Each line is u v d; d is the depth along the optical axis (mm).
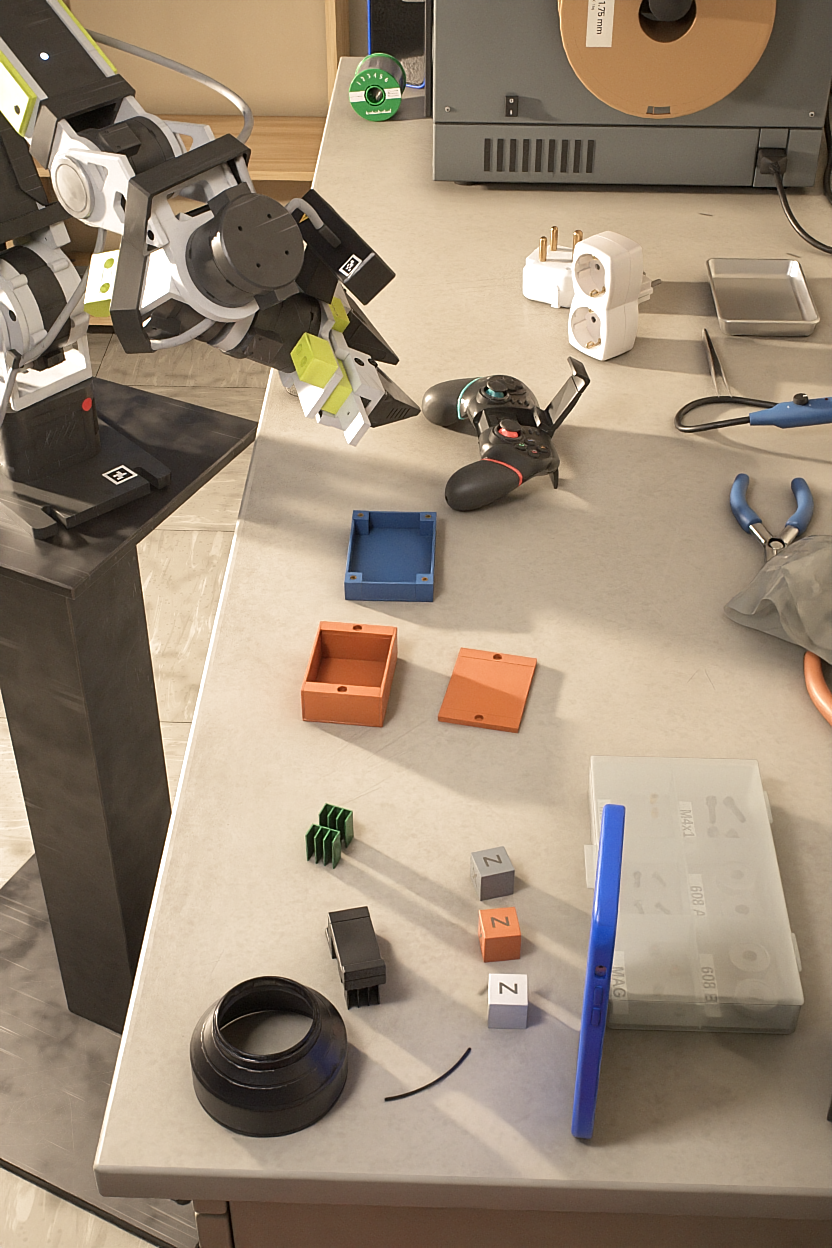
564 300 1461
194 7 2825
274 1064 760
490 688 1033
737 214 1634
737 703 1029
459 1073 803
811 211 1640
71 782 1480
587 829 939
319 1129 777
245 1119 766
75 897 1593
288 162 2759
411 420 1309
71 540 1228
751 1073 803
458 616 1101
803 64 1579
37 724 1453
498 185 1692
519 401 1256
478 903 893
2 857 1931
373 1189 761
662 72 1510
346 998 832
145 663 1474
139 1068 805
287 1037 820
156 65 2892
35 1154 1593
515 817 947
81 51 1064
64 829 1531
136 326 1047
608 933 674
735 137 1628
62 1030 1713
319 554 1159
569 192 1678
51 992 1753
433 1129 777
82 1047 1695
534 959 861
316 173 1717
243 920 883
